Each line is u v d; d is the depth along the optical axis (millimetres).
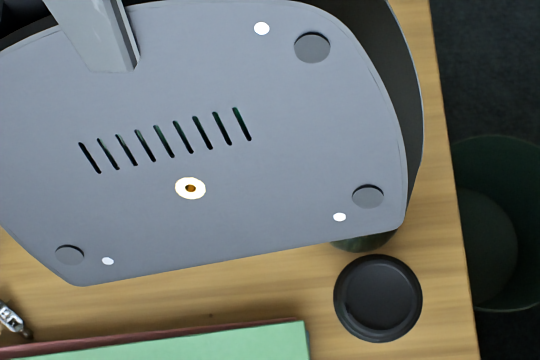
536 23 1589
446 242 769
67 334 757
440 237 770
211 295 763
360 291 656
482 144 1297
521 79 1568
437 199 777
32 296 764
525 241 1469
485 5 1597
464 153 1332
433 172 782
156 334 733
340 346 753
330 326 756
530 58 1576
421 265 766
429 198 777
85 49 347
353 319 649
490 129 1551
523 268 1451
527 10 1594
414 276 666
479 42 1583
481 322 1484
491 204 1520
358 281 658
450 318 756
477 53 1579
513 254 1502
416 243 770
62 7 333
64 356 718
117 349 719
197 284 765
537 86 1565
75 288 765
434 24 1591
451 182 780
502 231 1510
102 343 732
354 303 654
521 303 1271
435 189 779
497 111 1557
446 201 777
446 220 773
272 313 759
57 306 762
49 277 767
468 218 1516
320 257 768
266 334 720
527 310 1487
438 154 785
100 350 719
